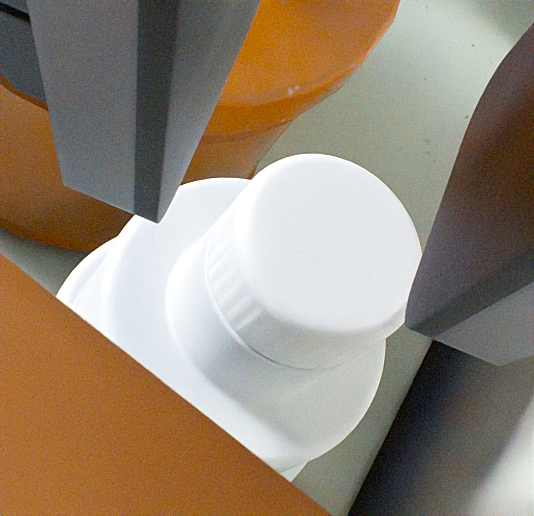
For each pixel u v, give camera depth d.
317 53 0.158
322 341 0.105
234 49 0.065
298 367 0.113
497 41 0.286
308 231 0.108
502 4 0.293
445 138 0.263
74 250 0.202
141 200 0.058
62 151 0.055
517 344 0.056
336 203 0.111
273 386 0.121
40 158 0.171
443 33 0.278
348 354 0.110
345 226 0.110
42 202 0.186
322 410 0.130
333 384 0.132
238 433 0.124
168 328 0.126
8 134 0.168
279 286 0.104
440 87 0.270
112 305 0.124
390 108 0.259
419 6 0.278
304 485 0.208
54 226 0.195
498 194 0.053
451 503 0.199
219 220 0.116
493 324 0.055
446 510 0.199
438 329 0.059
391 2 0.170
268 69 0.153
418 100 0.264
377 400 0.223
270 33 0.155
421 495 0.215
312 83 0.156
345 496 0.211
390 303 0.109
